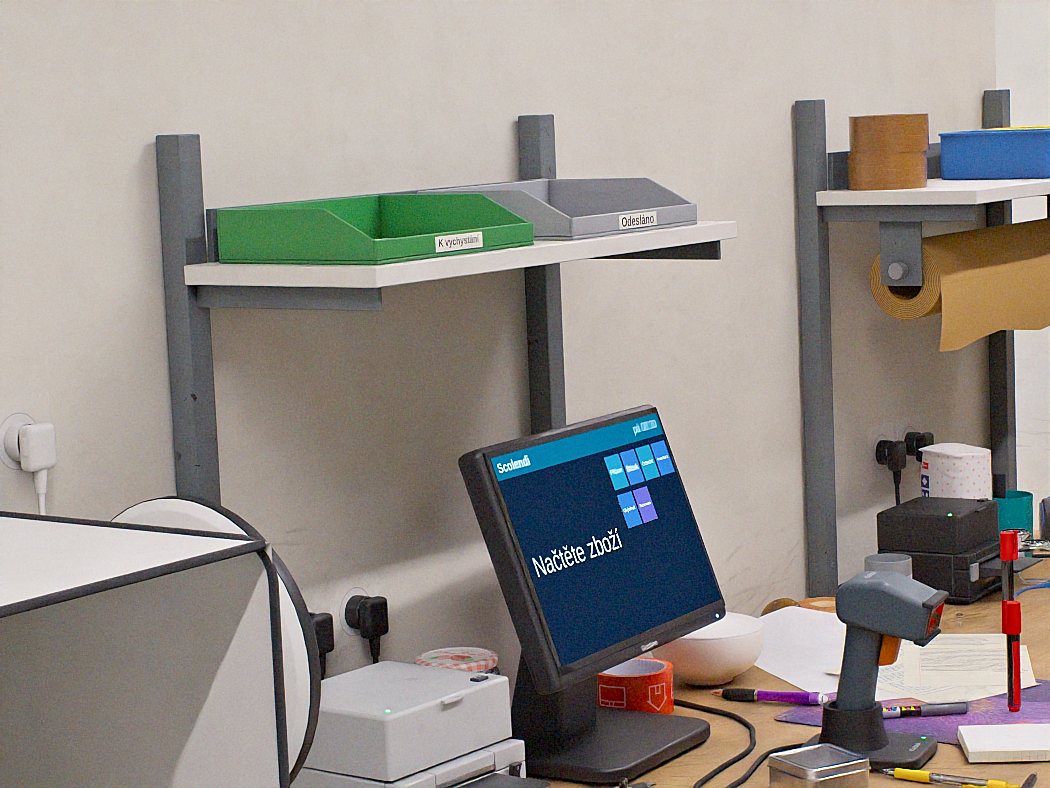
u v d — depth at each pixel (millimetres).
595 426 2559
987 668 2845
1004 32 5314
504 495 2384
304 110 2420
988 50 3666
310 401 2444
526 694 2552
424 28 2569
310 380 2442
